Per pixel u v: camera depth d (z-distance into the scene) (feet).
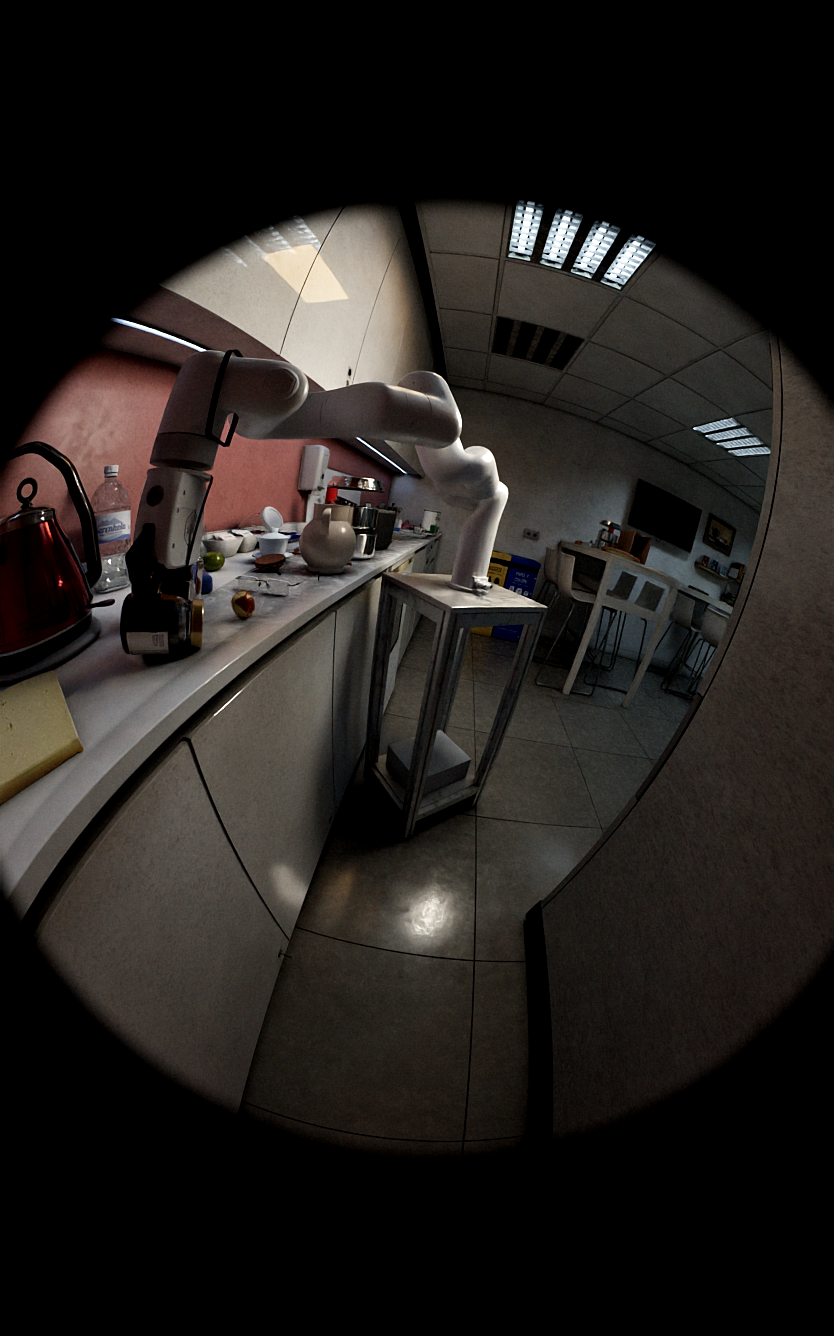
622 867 1.687
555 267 1.860
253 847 1.431
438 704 2.695
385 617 3.075
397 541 5.478
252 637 1.204
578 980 1.546
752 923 0.638
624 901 1.527
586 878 2.044
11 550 0.386
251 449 2.884
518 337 4.423
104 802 0.462
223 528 2.983
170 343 0.878
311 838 2.511
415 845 3.569
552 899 2.420
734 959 0.616
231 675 1.022
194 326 0.801
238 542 2.598
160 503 0.649
